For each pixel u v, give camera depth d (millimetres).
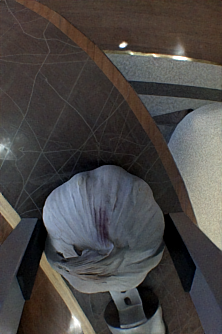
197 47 821
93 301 120
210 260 65
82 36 102
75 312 121
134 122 108
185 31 810
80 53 102
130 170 111
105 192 78
